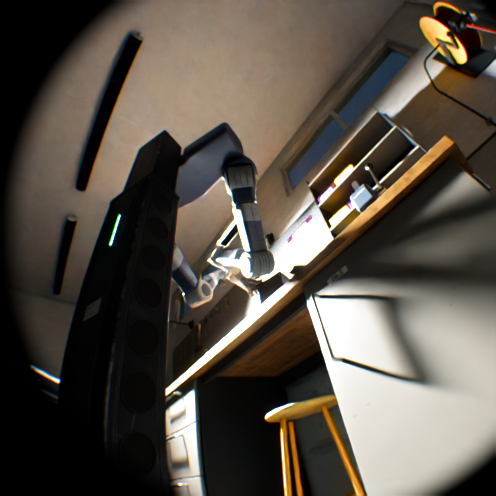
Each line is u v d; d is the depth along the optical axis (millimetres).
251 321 1024
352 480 719
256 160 2718
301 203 2137
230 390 1365
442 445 447
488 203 535
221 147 880
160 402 375
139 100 2027
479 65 1262
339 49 2132
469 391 451
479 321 481
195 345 2774
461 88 1332
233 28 1842
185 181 936
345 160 1701
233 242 2883
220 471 1050
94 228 2780
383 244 711
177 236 3184
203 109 2227
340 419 1273
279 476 1191
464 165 677
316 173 2111
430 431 475
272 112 2402
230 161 903
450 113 1346
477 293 501
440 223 607
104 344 360
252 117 2390
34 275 2996
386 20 2025
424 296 583
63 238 2676
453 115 1328
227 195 2940
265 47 1996
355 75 2185
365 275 723
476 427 417
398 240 680
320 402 895
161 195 658
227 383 1381
